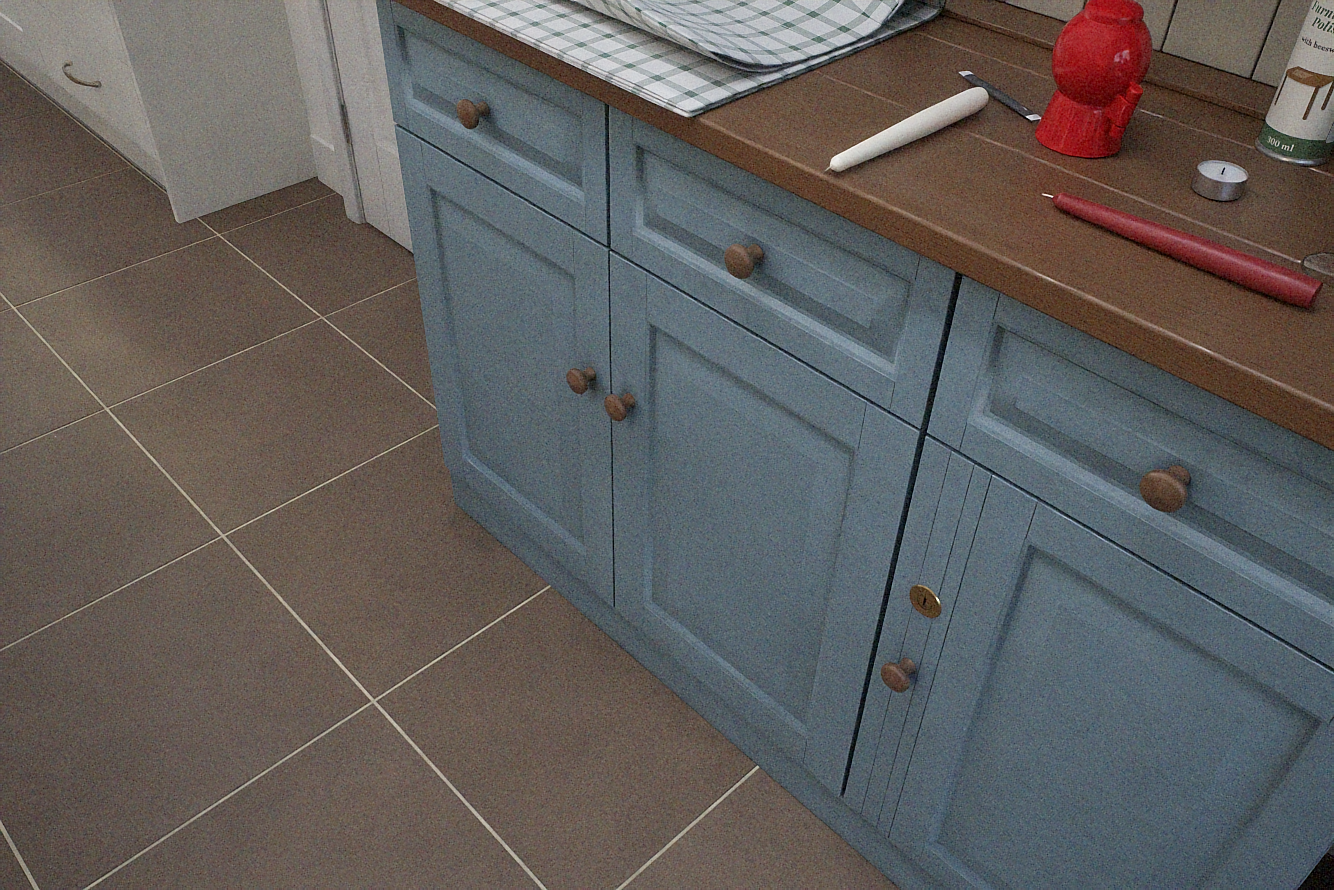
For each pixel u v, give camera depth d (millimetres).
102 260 2454
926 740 1194
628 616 1584
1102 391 842
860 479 1081
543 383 1462
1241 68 1079
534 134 1224
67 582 1744
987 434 937
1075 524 911
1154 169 930
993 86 1037
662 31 1038
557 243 1286
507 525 1774
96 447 1986
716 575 1360
